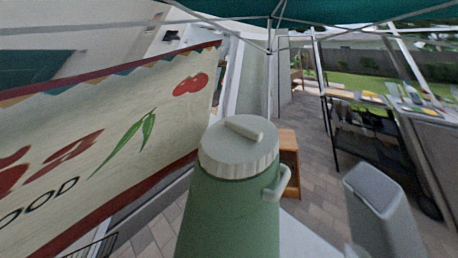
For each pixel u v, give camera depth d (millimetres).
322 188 1250
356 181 851
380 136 1755
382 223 682
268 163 369
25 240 259
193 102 566
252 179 334
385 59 7572
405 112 1343
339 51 8963
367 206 738
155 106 459
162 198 1127
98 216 328
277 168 392
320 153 1668
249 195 319
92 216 323
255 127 500
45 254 271
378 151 1484
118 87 374
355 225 752
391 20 852
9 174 227
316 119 2469
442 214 1037
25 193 259
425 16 818
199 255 274
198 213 307
